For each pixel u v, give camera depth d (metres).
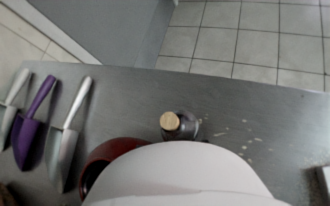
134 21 1.030
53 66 0.389
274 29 1.186
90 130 0.296
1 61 0.444
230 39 1.270
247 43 1.219
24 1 0.458
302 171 0.186
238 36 1.258
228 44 1.262
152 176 0.051
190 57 1.323
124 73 0.311
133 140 0.212
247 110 0.229
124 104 0.290
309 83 1.004
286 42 1.130
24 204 0.294
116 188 0.050
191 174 0.051
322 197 0.168
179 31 1.434
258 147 0.211
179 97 0.265
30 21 0.486
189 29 1.410
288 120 0.208
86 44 0.739
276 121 0.213
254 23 1.251
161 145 0.072
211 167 0.055
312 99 0.206
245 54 1.198
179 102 0.262
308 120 0.200
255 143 0.213
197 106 0.252
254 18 1.264
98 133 0.289
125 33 0.976
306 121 0.201
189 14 1.462
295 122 0.205
